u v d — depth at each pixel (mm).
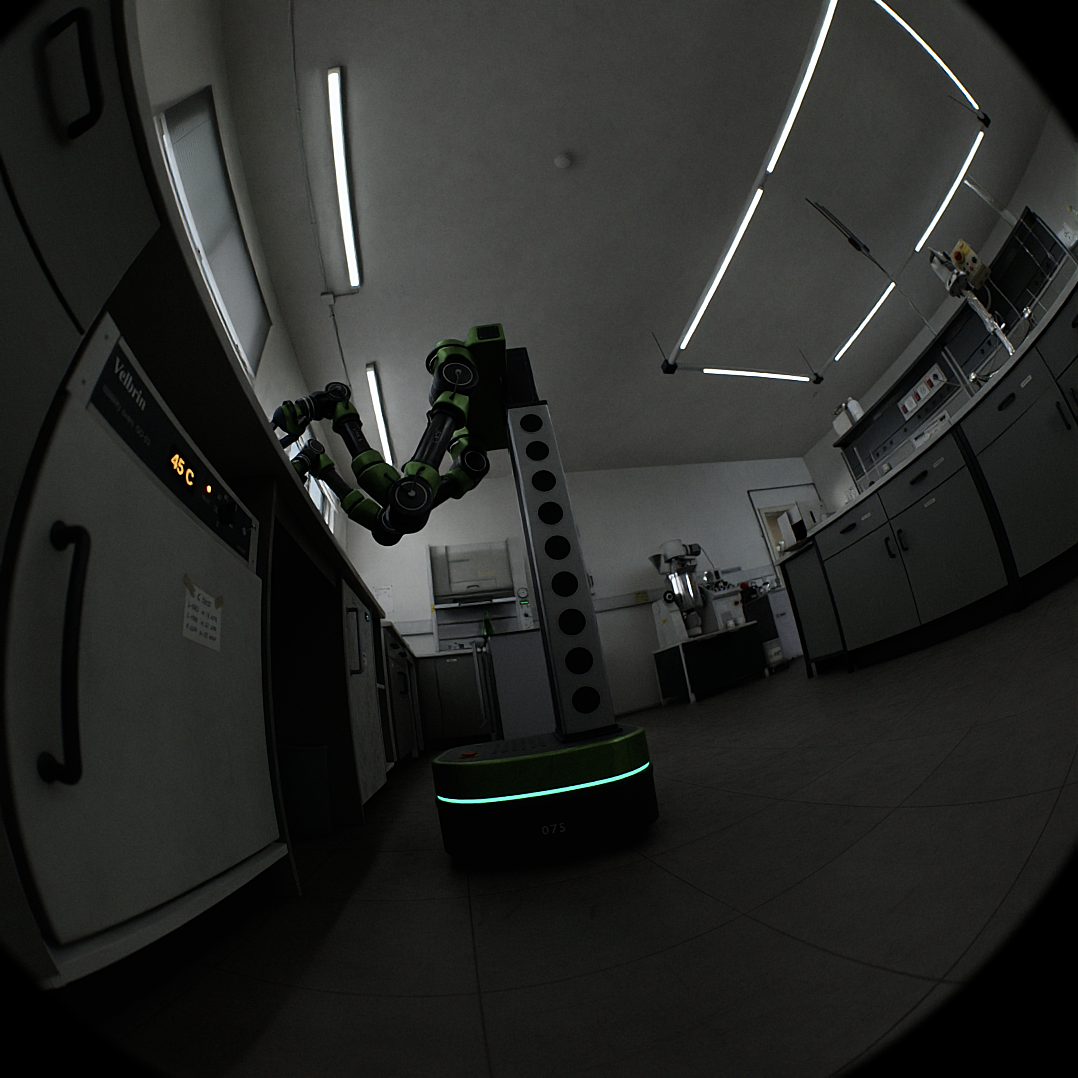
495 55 1436
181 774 336
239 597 623
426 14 1155
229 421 694
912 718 659
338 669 1274
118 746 249
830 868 299
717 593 4069
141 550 370
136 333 465
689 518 5484
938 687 736
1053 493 607
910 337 3587
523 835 670
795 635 4124
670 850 589
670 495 5618
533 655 3012
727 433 5262
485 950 346
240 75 1186
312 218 2162
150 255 370
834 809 467
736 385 4343
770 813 588
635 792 711
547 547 1065
